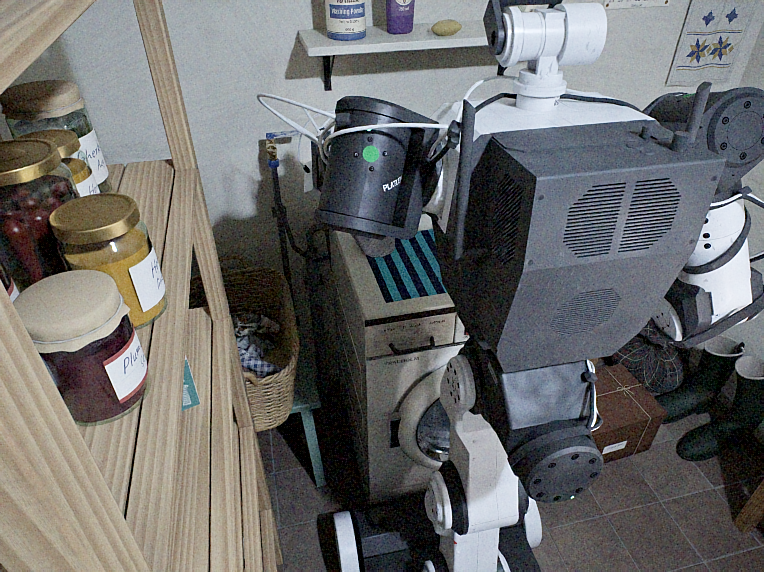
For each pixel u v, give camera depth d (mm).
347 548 1468
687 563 1622
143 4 720
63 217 494
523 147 552
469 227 640
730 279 738
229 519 715
